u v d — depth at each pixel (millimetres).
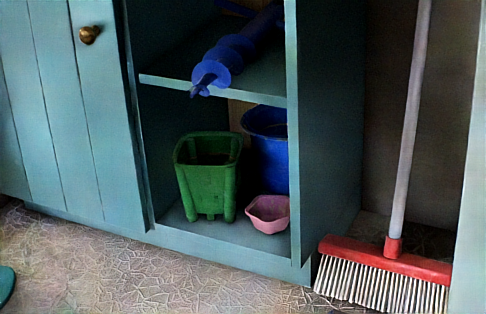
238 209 1526
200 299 1458
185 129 1523
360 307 1430
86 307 1443
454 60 1402
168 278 1511
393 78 1478
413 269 1347
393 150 1569
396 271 1362
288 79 1186
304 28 1159
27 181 1566
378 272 1385
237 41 1287
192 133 1500
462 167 1522
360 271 1399
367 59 1479
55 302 1455
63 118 1413
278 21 1396
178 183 1438
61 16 1277
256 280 1501
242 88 1255
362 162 1616
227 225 1483
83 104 1372
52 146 1470
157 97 1398
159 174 1469
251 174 1631
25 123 1467
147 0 1289
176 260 1557
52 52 1333
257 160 1541
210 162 1523
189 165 1397
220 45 1293
